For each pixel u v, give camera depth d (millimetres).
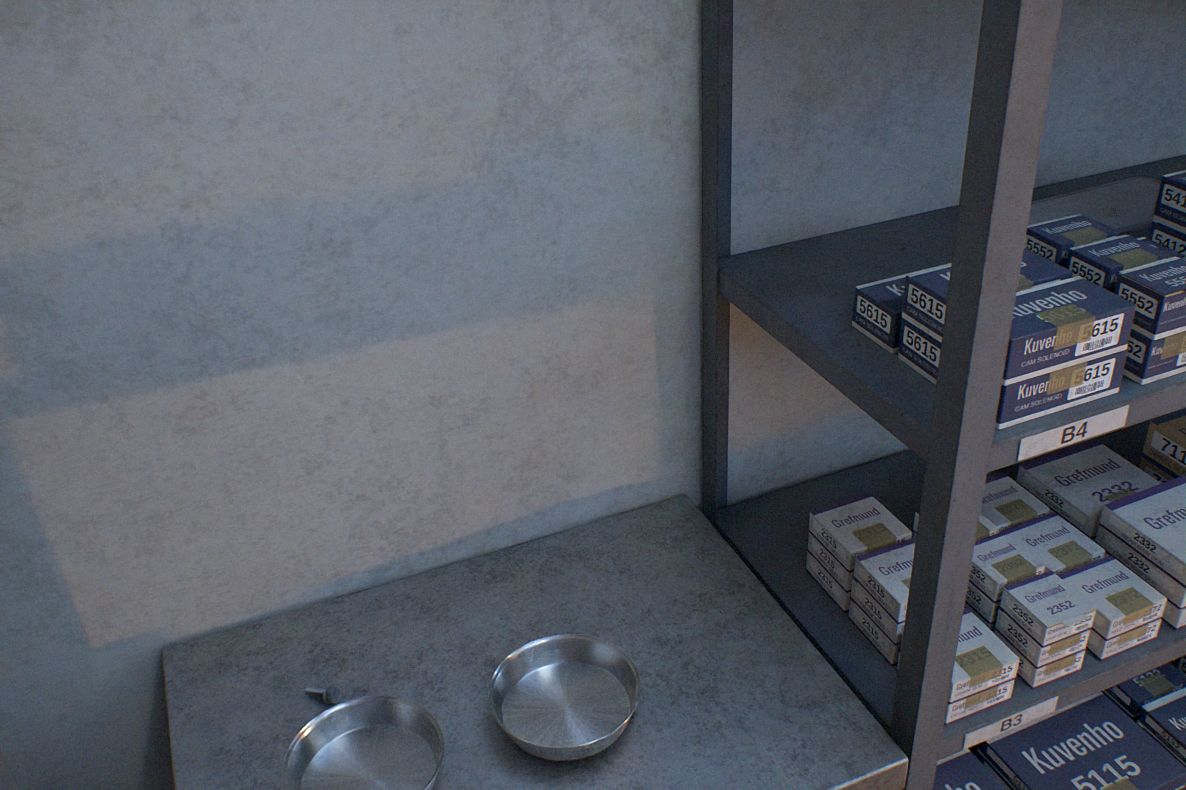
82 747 1223
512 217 1124
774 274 1190
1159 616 1160
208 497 1138
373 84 1005
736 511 1415
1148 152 1444
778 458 1439
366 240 1074
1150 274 943
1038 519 1274
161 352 1045
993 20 715
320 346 1108
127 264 994
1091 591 1164
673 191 1185
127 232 980
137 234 985
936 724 1050
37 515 1073
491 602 1229
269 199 1017
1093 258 977
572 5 1044
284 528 1192
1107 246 998
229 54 944
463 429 1223
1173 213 1114
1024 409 907
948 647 995
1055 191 1361
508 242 1136
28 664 1146
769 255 1234
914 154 1291
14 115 900
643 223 1189
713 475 1356
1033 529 1259
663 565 1269
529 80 1062
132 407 1060
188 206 991
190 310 1037
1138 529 1203
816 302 1126
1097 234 1021
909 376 989
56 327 995
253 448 1132
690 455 1375
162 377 1057
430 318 1142
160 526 1132
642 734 1054
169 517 1131
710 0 1067
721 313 1277
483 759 1037
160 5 905
